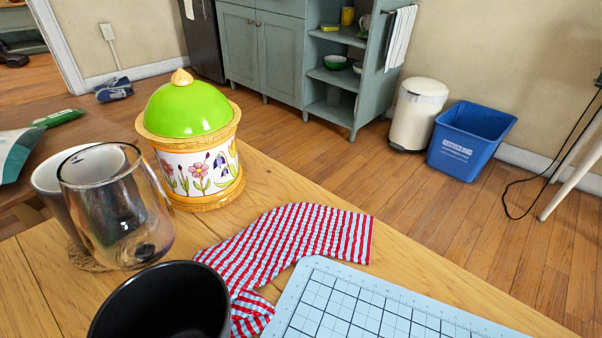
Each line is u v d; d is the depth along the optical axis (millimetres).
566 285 1124
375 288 290
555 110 1514
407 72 1933
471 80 1707
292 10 1675
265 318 260
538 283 1127
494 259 1208
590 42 1322
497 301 287
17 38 3092
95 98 2266
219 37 2277
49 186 277
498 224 1363
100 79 2362
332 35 1635
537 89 1524
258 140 1868
